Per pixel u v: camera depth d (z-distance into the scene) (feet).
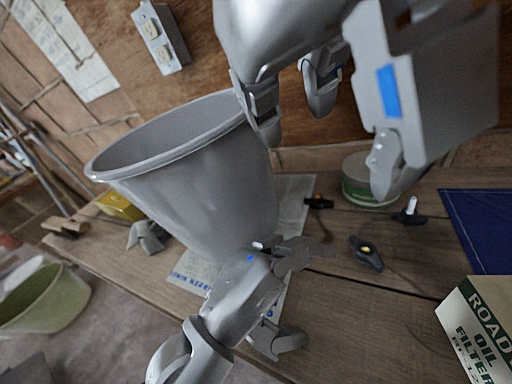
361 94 0.223
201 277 1.125
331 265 0.938
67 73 2.307
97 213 2.283
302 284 0.915
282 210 1.327
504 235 0.799
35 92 2.927
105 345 3.812
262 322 0.638
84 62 2.073
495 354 0.450
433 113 0.176
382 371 0.627
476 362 0.518
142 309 4.163
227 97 1.205
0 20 2.139
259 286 0.539
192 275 1.156
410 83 0.165
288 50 0.235
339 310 0.790
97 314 4.447
